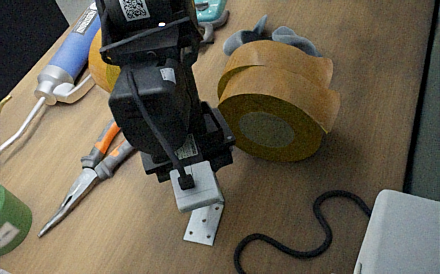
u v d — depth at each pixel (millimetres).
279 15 740
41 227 553
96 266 502
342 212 485
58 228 547
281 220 494
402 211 139
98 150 592
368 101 580
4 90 1610
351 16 701
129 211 543
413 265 128
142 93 307
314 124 454
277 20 733
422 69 598
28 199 588
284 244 474
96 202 562
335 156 535
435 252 129
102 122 656
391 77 600
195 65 699
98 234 530
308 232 478
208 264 477
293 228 484
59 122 676
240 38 647
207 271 472
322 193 505
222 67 683
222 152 449
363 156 527
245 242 479
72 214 557
